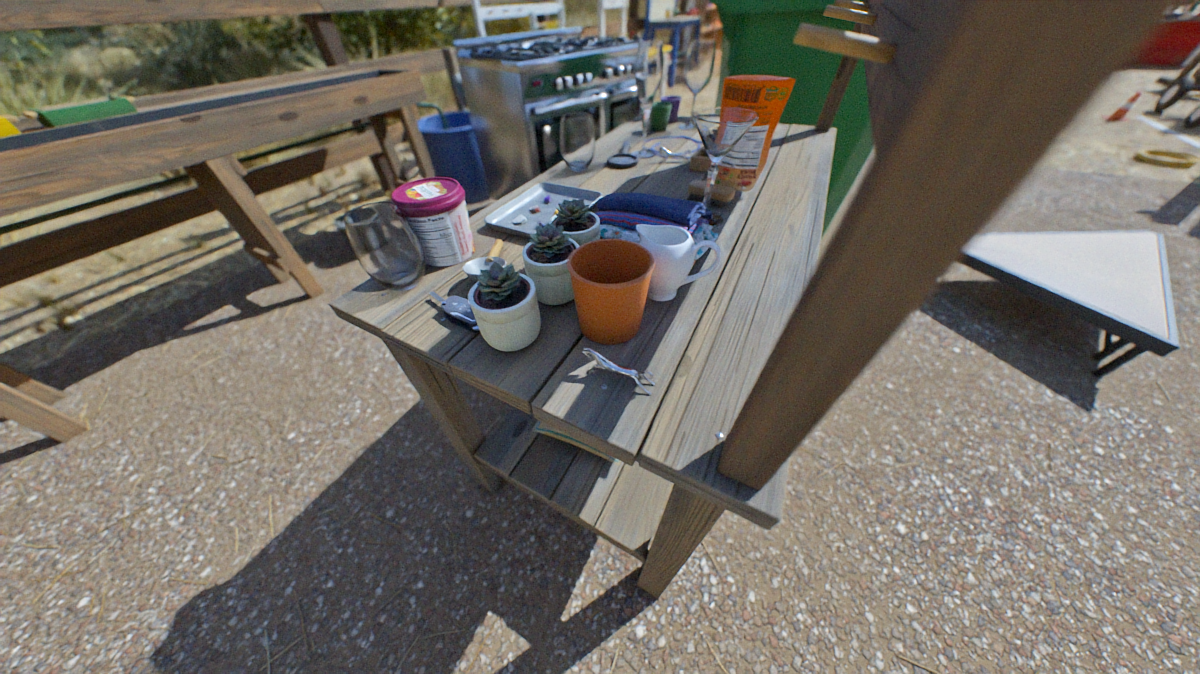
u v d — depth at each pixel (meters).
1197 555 0.845
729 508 0.310
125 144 1.138
